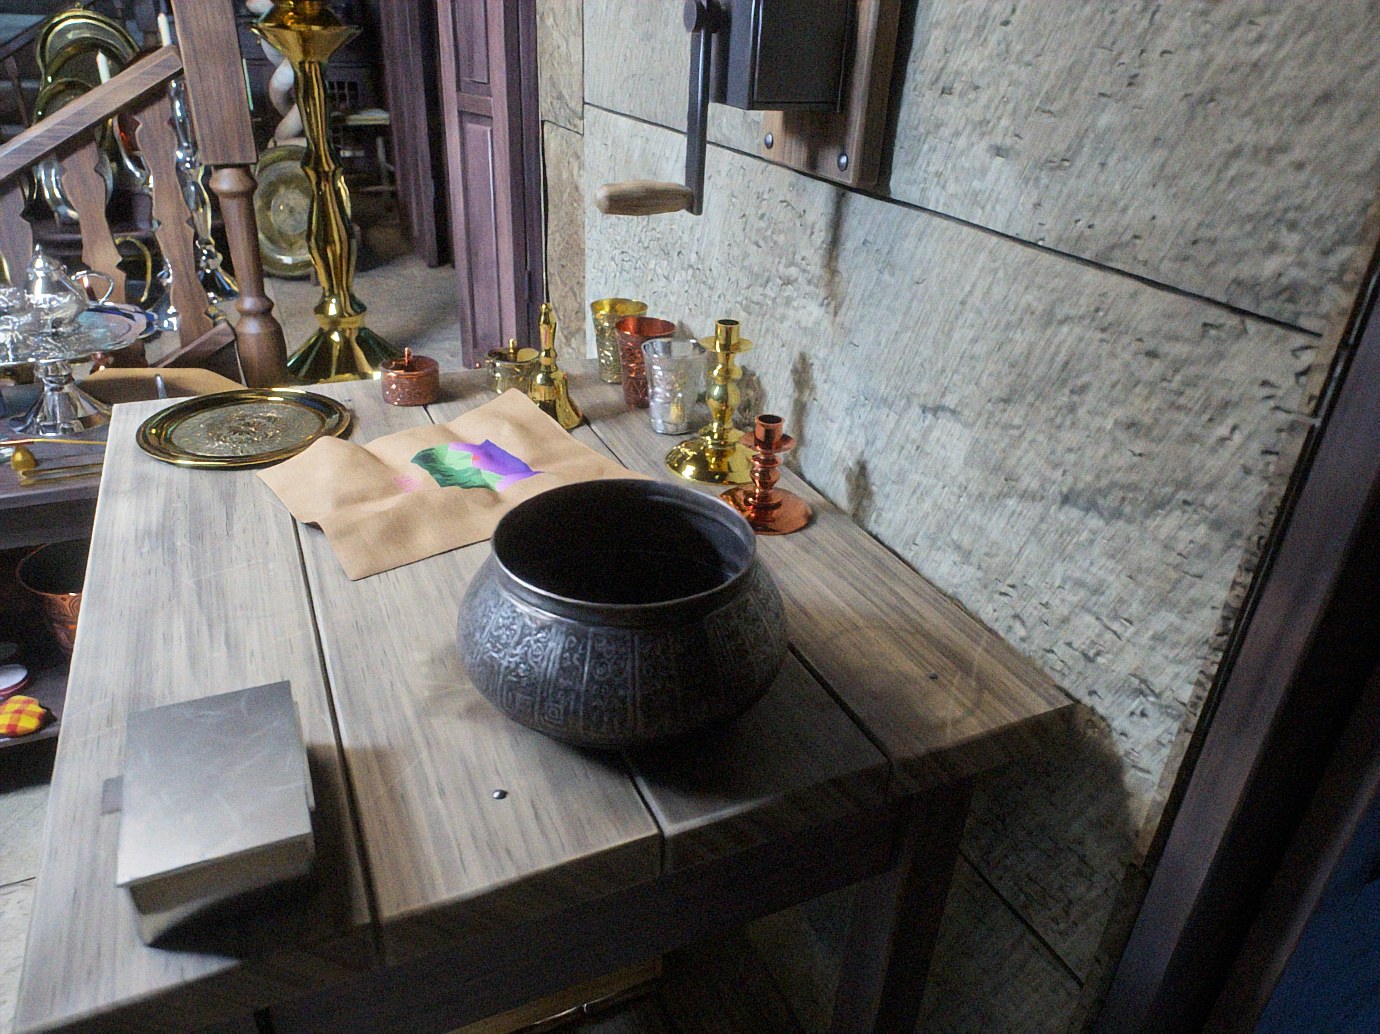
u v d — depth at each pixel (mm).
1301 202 539
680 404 1114
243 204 1880
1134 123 630
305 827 515
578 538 784
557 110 1661
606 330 1236
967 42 759
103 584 797
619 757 651
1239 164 568
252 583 810
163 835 505
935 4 786
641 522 780
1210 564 630
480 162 2077
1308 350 552
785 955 1353
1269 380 573
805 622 803
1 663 1783
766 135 977
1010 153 733
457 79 2051
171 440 1045
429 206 3149
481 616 631
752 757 654
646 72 1315
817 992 1277
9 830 1654
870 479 970
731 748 661
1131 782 727
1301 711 618
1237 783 642
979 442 813
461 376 1272
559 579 783
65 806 584
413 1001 649
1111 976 785
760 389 1151
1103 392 687
